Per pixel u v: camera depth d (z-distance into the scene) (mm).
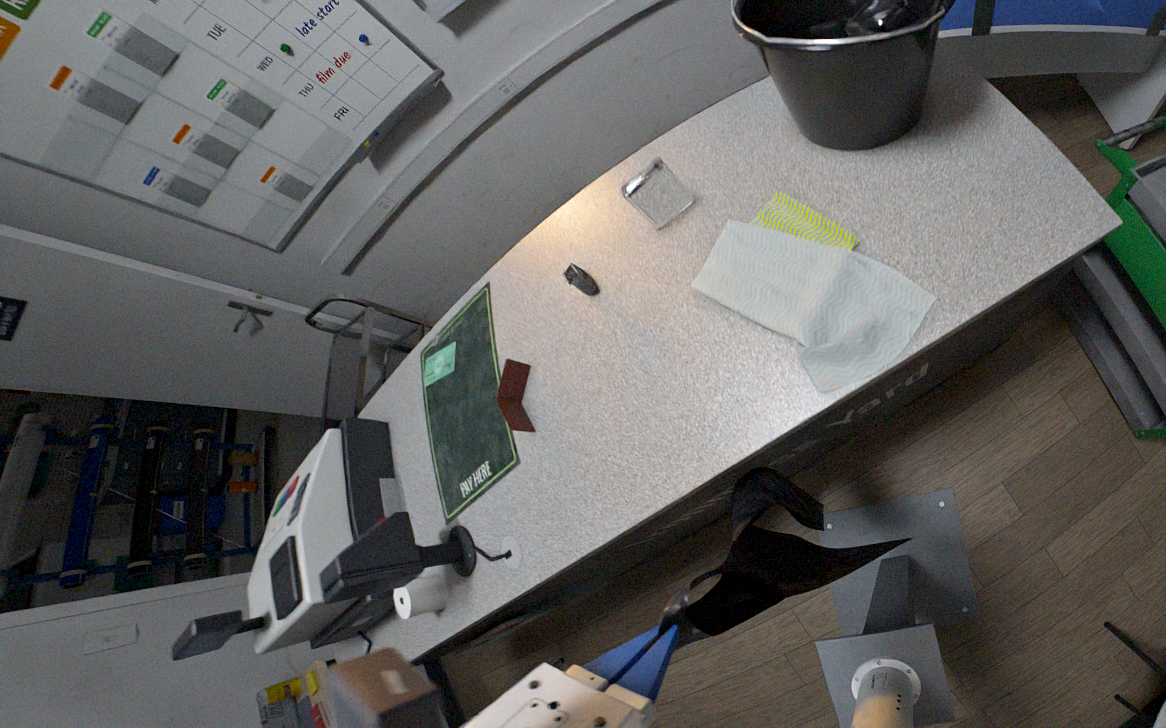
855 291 536
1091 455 1366
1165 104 1838
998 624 1216
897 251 557
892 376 645
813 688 1148
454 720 890
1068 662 1166
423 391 500
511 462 473
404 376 508
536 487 465
